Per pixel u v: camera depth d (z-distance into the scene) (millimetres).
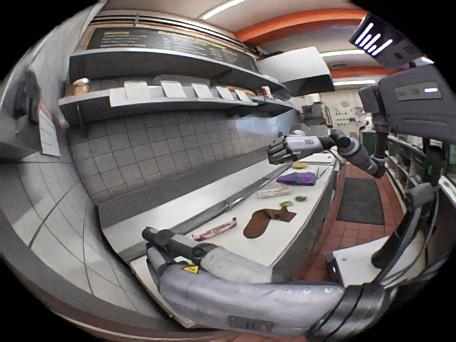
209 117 1059
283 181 741
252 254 316
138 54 400
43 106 142
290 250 337
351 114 4588
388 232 753
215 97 659
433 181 178
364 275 366
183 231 449
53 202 154
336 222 1256
